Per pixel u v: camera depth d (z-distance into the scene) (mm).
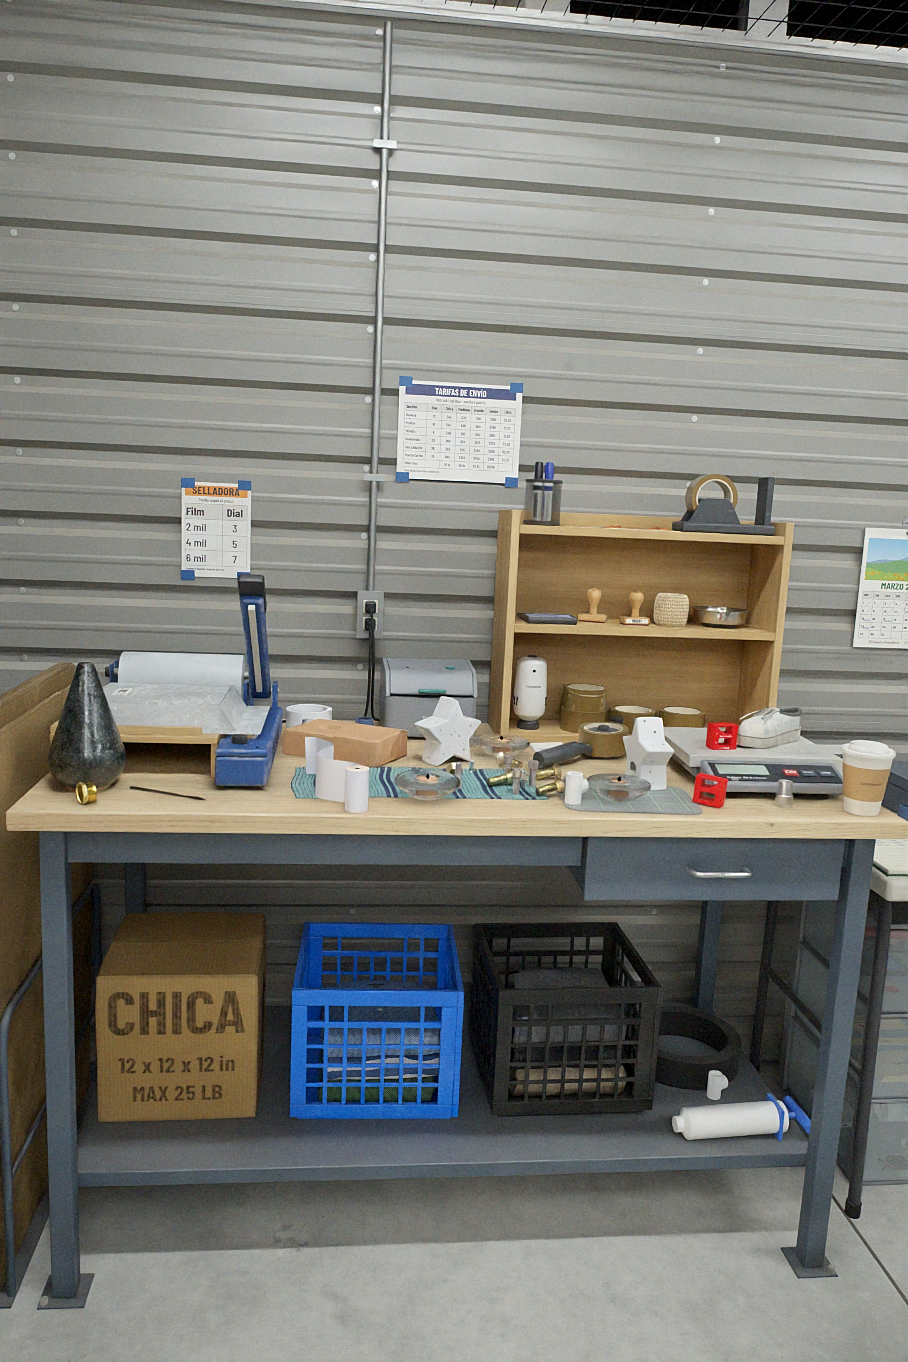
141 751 2009
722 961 2632
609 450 2367
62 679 2170
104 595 2322
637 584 2385
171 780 1815
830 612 2507
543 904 2546
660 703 2441
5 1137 1730
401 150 2207
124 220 2171
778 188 2305
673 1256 1963
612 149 2252
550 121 2246
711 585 2404
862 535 2468
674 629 2231
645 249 2297
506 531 2215
